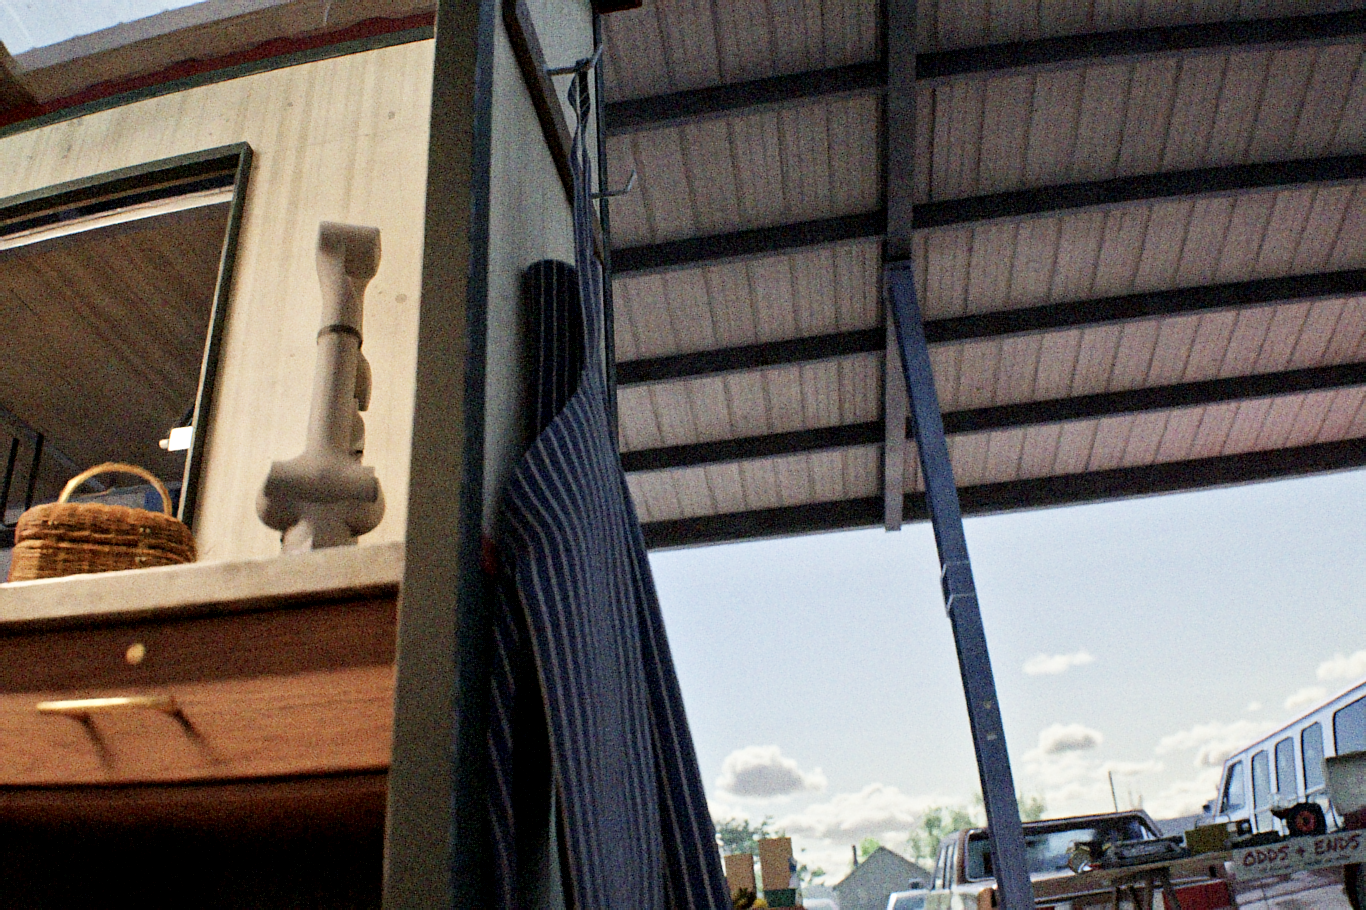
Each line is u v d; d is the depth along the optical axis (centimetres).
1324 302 756.1
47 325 238.6
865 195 672.4
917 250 710.1
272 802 89.9
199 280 228.7
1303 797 740.4
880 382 815.1
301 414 173.7
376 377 174.6
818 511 943.9
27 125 220.9
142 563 111.3
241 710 88.9
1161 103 618.4
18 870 106.2
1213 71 599.0
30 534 109.4
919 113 623.7
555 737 80.7
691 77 601.4
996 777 530.8
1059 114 626.1
